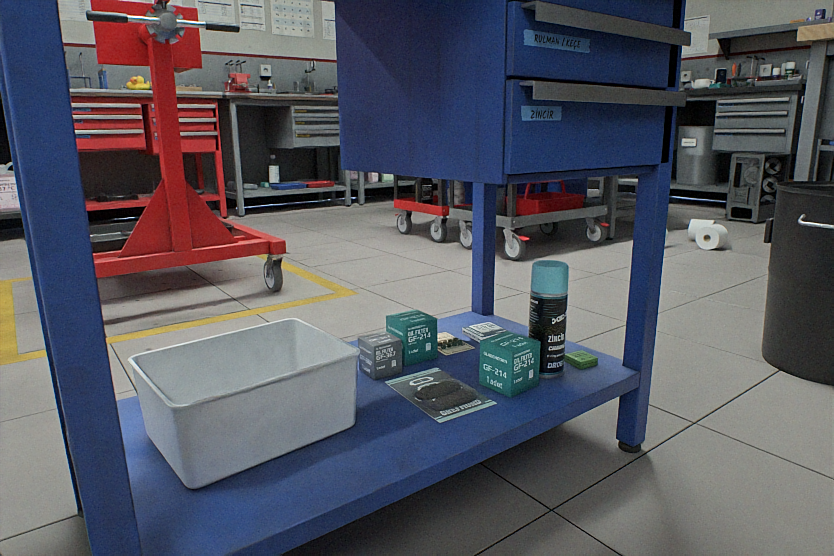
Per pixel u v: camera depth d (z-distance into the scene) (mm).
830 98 1573
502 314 1867
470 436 796
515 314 1866
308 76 4701
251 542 590
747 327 1716
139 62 1830
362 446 773
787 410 1201
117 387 1347
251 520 624
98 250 1974
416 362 1050
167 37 1668
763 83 3850
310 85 4617
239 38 4393
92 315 456
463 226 2883
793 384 1325
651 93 819
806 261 1296
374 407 884
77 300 447
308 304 1996
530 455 1050
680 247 2911
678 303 1967
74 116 3343
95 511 486
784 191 1347
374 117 937
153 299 2073
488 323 1225
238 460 704
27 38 395
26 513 889
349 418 810
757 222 3632
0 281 2350
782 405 1224
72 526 860
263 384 699
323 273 2436
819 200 1252
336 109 4372
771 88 3777
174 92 1775
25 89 400
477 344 1142
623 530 846
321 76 4865
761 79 4400
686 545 812
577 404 901
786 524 849
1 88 714
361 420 844
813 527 841
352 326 1765
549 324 956
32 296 2125
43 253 427
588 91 733
